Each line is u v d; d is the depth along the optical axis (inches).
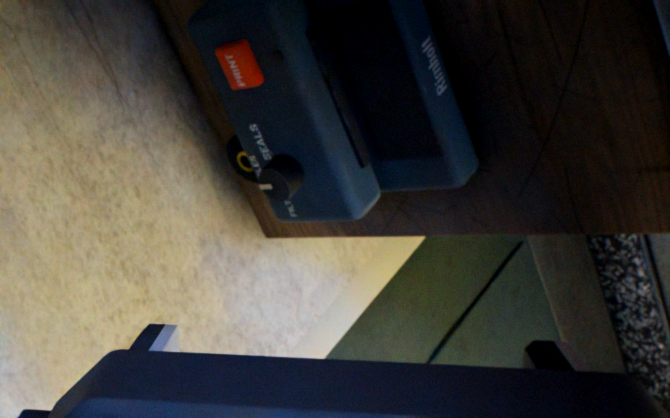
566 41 22.17
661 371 52.71
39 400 29.34
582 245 49.58
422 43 23.56
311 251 35.42
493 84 24.04
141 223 30.83
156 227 31.19
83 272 29.76
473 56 23.89
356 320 40.29
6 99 27.59
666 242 48.39
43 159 28.50
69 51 28.61
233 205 32.99
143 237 30.93
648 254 49.65
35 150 28.32
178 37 29.76
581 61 22.25
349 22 23.93
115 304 30.59
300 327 35.52
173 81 30.94
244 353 34.04
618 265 50.10
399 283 41.63
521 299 46.78
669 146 22.24
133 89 30.08
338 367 7.32
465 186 26.58
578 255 49.46
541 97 23.45
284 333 35.08
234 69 25.23
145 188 30.77
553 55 22.58
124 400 6.95
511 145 24.84
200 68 30.02
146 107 30.44
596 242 50.05
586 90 22.62
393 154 25.72
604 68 22.02
